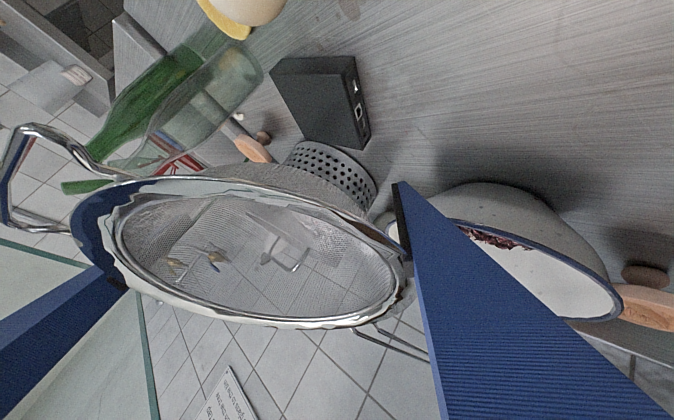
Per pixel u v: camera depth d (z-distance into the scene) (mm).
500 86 176
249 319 88
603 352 305
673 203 184
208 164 1030
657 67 128
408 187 63
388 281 64
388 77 218
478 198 217
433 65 188
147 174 1349
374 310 73
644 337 284
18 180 1031
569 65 145
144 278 64
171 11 296
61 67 912
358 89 240
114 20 357
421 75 200
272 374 547
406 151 295
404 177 348
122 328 1140
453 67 181
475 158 247
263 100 366
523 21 139
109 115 1196
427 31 169
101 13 1116
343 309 84
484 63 168
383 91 234
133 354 945
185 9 280
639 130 155
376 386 420
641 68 131
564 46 139
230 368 620
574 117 168
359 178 374
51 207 1113
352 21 191
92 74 783
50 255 1136
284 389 510
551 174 217
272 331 622
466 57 171
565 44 138
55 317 52
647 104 142
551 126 181
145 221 56
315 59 238
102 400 873
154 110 809
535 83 163
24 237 1071
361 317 78
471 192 237
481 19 148
